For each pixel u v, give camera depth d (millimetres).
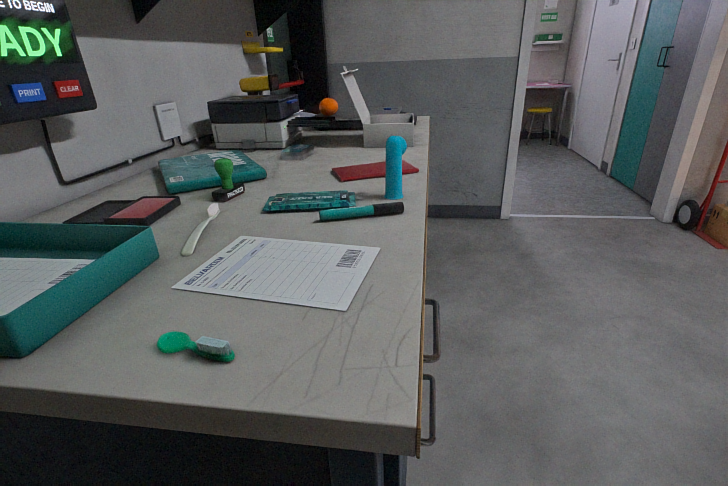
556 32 5049
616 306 1911
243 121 1110
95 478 455
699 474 1151
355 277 455
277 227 606
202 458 408
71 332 384
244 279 461
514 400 1420
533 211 3079
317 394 301
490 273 2241
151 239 506
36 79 625
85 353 355
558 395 1433
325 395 300
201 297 432
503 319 1852
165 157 1041
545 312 1889
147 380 321
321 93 2715
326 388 306
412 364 327
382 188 765
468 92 2633
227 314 401
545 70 5249
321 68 2645
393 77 2662
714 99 2442
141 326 388
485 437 1288
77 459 444
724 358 1570
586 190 3486
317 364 331
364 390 303
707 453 1209
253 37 1529
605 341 1687
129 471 439
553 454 1225
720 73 2380
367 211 623
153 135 993
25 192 681
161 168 890
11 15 583
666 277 2133
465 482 1155
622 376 1504
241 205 705
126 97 901
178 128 1075
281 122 1105
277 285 446
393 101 2728
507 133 2707
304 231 588
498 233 2731
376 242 544
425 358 488
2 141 642
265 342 359
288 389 307
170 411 304
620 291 2027
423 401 1431
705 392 1421
